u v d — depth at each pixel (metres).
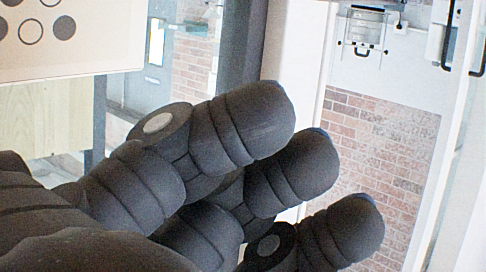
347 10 2.750
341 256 0.130
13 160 0.079
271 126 0.110
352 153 3.181
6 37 0.169
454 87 1.406
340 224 0.130
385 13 2.558
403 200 2.948
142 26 0.224
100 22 0.204
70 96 1.765
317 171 0.125
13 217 0.053
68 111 1.777
